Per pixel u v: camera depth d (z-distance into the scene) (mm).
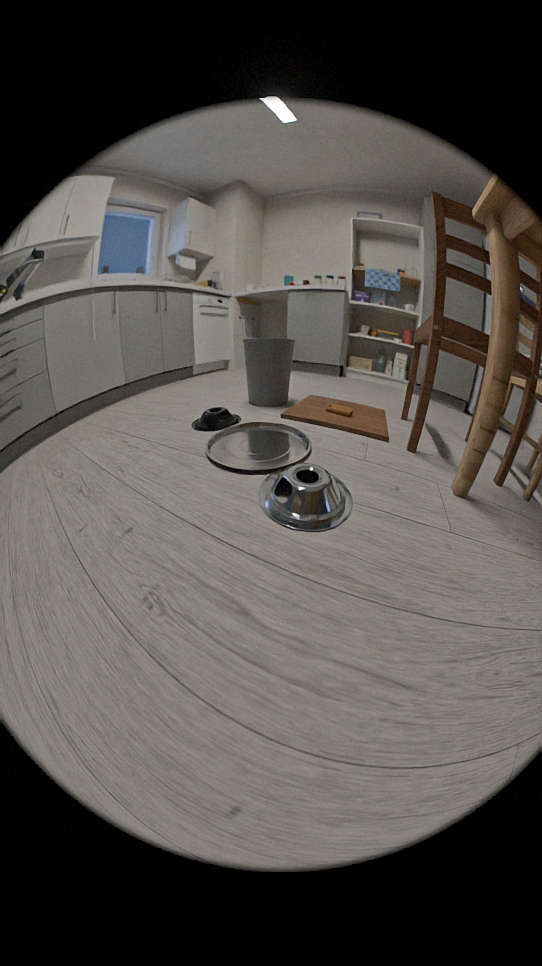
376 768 78
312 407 885
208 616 223
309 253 1740
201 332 1738
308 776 82
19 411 503
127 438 658
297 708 145
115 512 351
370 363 1983
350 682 164
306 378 1755
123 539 301
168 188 681
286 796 63
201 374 2066
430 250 878
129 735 84
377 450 612
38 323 412
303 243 1678
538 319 165
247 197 1149
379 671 169
